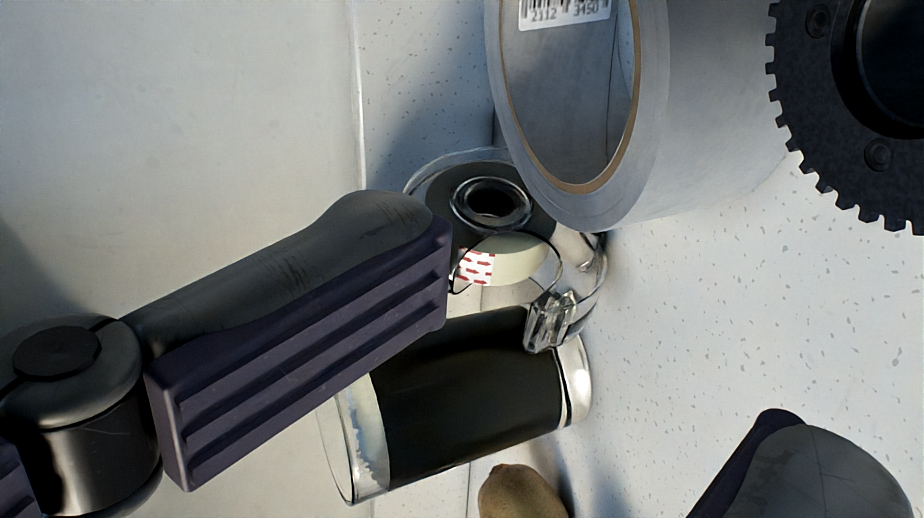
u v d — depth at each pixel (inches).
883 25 6.89
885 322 8.59
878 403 8.92
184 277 16.23
